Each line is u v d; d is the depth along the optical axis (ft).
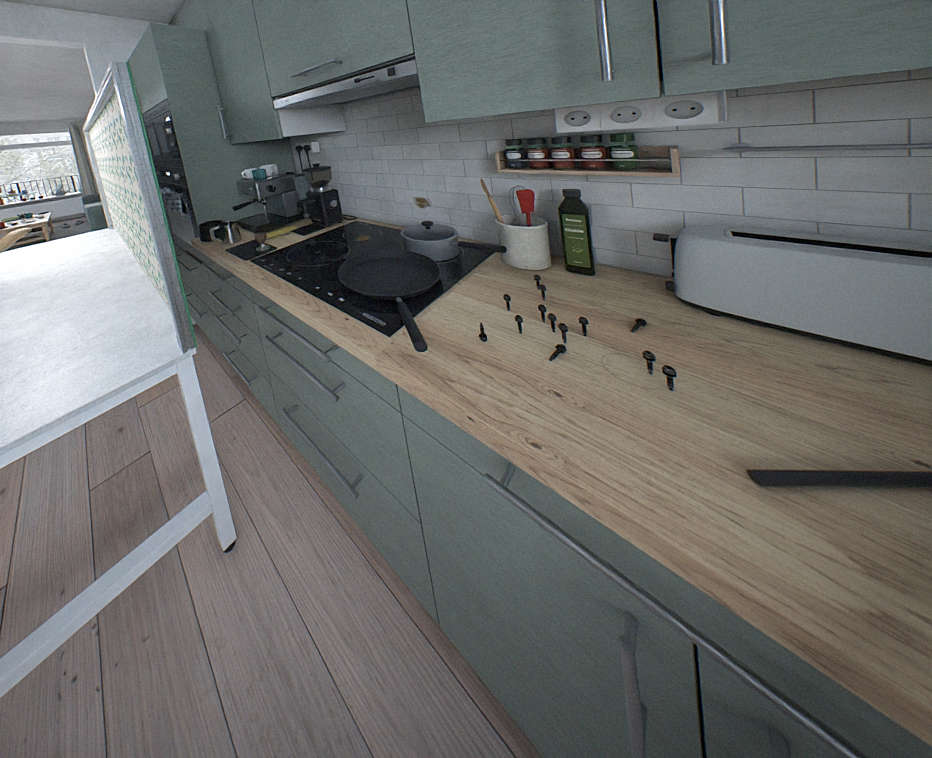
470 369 1.586
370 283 2.531
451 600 1.876
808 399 1.257
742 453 1.094
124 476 3.434
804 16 1.040
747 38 1.131
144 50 4.667
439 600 1.965
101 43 5.483
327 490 3.093
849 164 1.618
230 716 1.926
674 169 1.951
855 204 1.628
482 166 3.055
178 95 4.354
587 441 1.186
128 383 2.263
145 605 2.437
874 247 1.504
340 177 4.704
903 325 1.357
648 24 1.306
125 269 4.513
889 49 0.947
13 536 2.984
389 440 2.020
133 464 3.557
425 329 1.932
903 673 0.662
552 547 1.309
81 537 2.920
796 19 1.052
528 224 2.551
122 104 2.319
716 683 0.981
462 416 1.364
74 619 2.040
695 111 1.592
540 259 2.489
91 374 2.386
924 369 1.331
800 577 0.805
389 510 2.187
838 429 1.137
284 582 2.483
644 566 1.066
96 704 2.018
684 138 2.028
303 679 2.030
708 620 0.964
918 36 0.912
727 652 0.857
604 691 1.265
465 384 1.499
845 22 0.989
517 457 1.202
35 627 2.382
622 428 1.220
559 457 1.142
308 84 3.083
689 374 1.426
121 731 1.914
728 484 1.011
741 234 1.802
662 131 2.095
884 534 0.865
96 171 7.121
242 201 4.898
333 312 2.220
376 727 1.841
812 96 1.657
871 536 0.864
